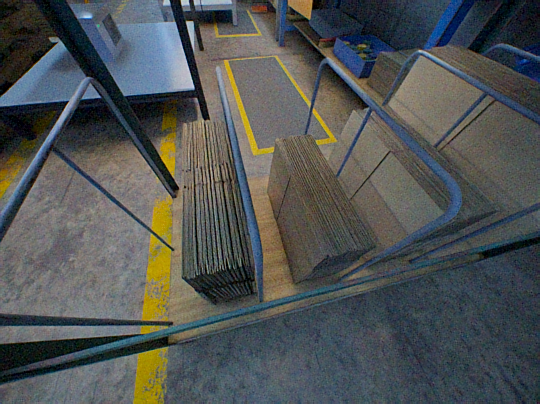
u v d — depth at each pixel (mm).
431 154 536
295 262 622
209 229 366
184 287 651
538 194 446
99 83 452
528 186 459
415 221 498
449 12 636
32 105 1093
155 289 765
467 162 565
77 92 380
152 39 1643
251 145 1252
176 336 575
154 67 1343
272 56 2056
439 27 671
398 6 1501
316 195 512
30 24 1553
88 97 1118
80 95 382
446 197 449
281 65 1928
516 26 950
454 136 588
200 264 330
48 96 1111
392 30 1586
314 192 521
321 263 470
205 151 485
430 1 1286
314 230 460
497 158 503
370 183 631
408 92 704
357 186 693
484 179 534
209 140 510
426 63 634
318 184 538
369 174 629
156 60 1408
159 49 1524
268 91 1634
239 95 1588
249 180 920
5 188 1031
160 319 708
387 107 663
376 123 616
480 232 480
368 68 1326
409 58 572
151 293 757
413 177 488
